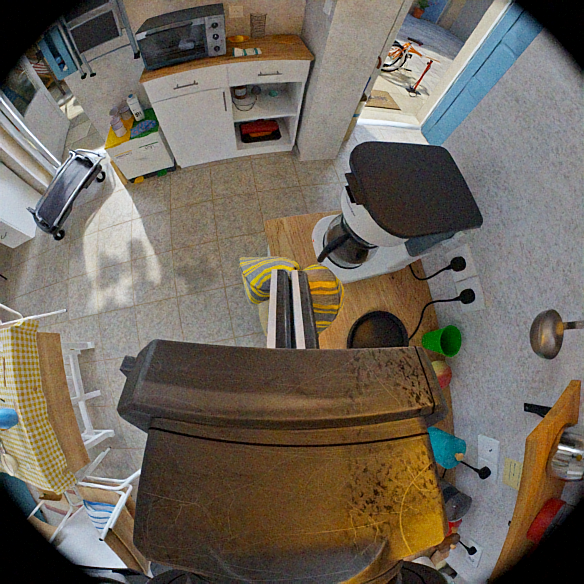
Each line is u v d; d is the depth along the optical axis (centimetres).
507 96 23.8
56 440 60.0
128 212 147.6
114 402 119.1
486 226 41.1
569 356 23.0
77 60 52.9
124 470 107.6
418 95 230.4
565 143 17.1
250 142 159.4
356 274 58.8
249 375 6.0
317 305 15.4
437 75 266.3
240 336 141.8
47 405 64.9
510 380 37.9
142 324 134.0
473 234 45.5
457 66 128.0
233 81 96.9
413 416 5.6
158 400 5.0
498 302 41.3
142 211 149.3
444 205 32.5
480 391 47.6
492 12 57.0
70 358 109.2
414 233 30.3
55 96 165.4
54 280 127.4
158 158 139.3
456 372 57.4
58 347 86.8
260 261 18.0
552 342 24.9
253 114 131.5
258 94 135.2
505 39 64.5
